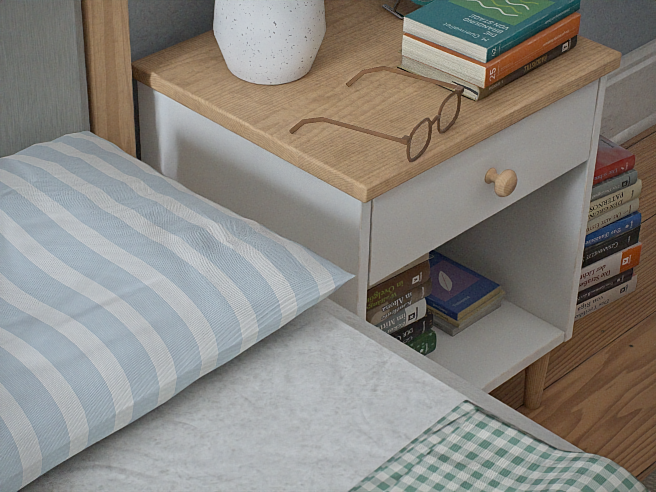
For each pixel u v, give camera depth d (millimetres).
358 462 1397
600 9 2664
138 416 1401
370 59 1905
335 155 1716
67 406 1329
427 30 1832
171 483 1370
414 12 1856
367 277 1758
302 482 1374
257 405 1459
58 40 1719
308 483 1373
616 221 2370
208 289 1445
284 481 1375
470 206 1851
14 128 1725
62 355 1354
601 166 2293
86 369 1352
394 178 1694
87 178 1575
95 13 1751
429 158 1727
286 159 1741
